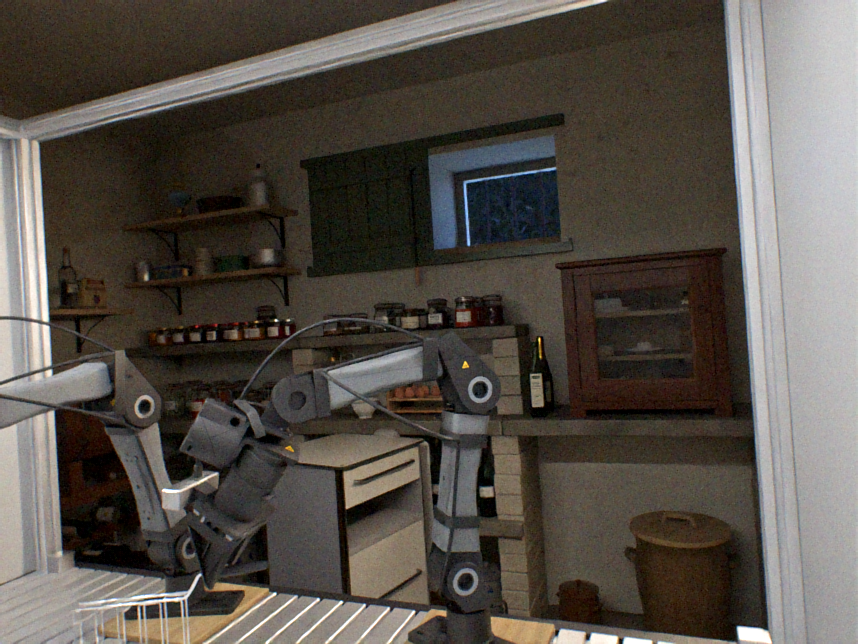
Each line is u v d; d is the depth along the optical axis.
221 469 2.910
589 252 2.655
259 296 3.274
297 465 2.012
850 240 0.484
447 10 0.956
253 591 1.122
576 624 0.957
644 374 2.553
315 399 0.791
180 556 1.024
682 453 2.530
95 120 1.252
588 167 2.652
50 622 1.076
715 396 2.168
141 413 0.975
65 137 3.013
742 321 2.445
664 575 2.215
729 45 0.812
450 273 2.885
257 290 3.278
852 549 0.542
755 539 2.437
